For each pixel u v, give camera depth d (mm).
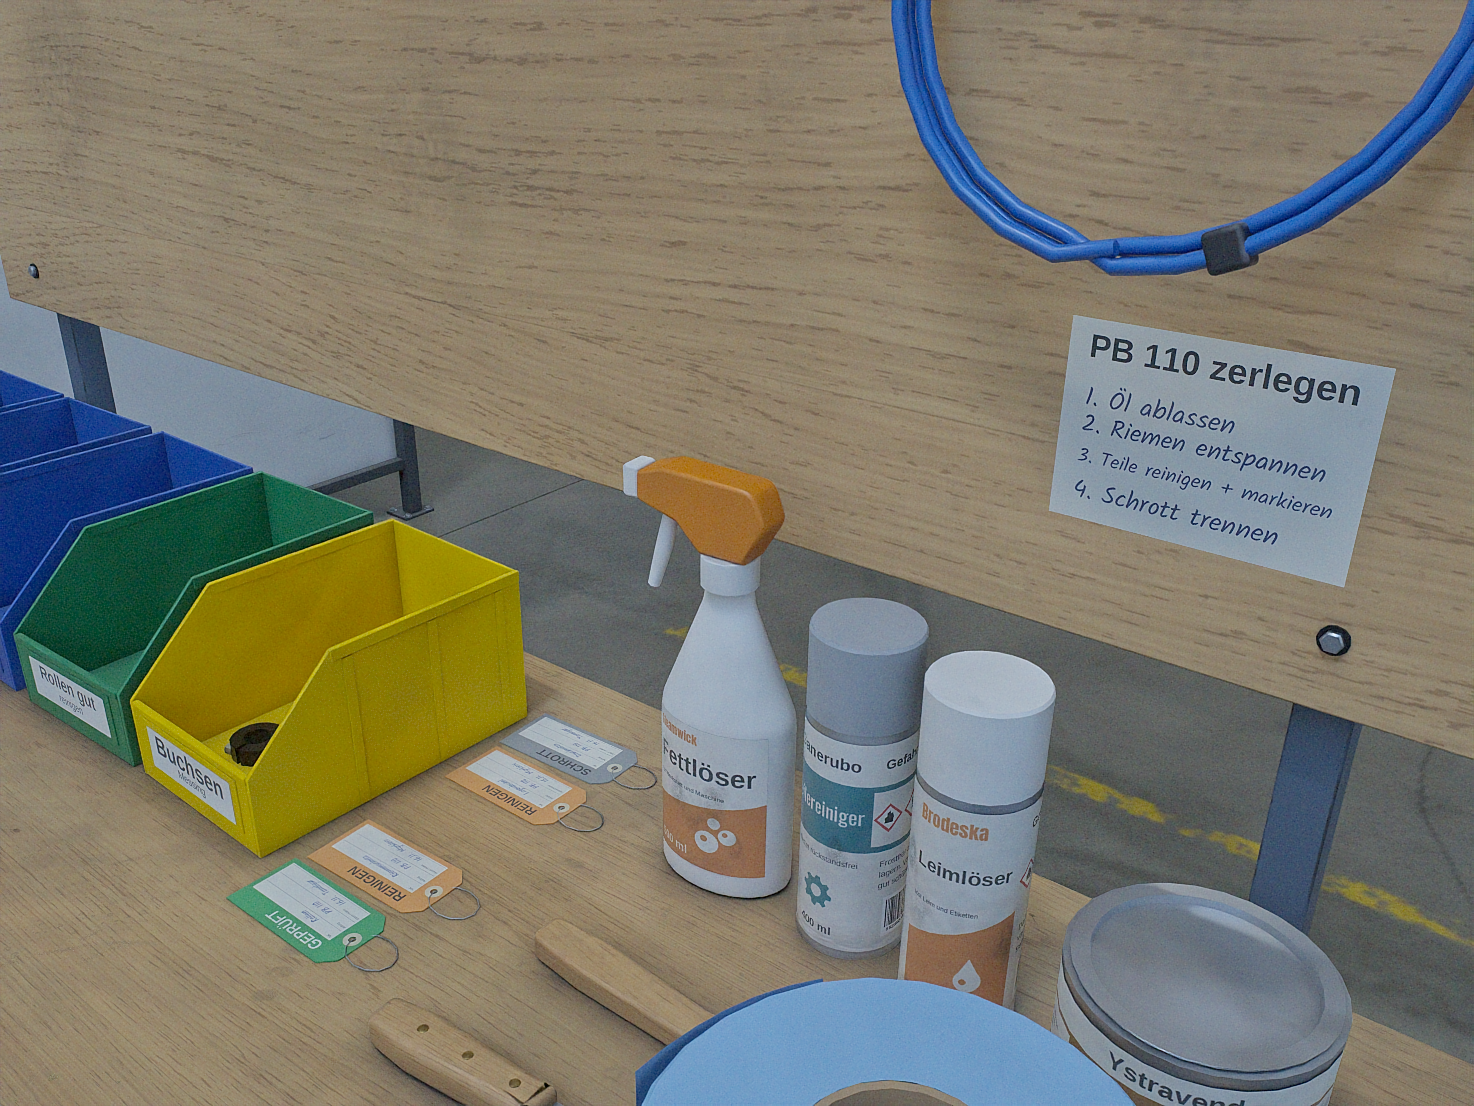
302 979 719
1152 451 623
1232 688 2729
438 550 980
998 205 592
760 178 714
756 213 723
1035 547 682
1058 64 591
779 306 735
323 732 828
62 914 766
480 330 903
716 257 751
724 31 697
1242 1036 550
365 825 849
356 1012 697
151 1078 654
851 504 749
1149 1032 546
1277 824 667
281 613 952
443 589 993
